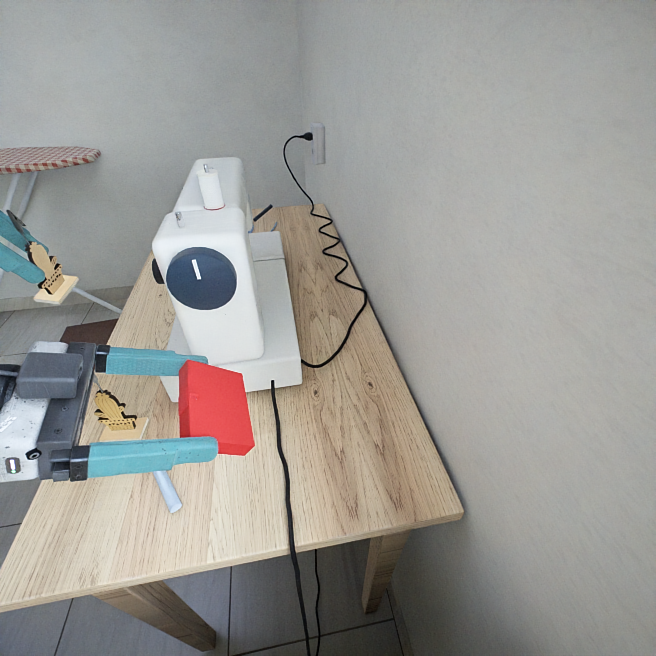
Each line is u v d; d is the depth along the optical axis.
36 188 1.685
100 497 0.455
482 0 0.307
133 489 0.463
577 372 0.254
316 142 1.144
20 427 0.240
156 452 0.273
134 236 1.913
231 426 0.339
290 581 1.006
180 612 0.693
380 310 0.745
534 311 0.290
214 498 0.452
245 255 0.427
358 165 0.779
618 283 0.215
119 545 0.411
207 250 0.389
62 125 1.546
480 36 0.315
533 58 0.259
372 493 0.454
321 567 1.031
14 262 0.464
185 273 0.387
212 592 0.989
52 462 0.252
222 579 1.012
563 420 0.273
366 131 0.689
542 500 0.309
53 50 1.388
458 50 0.351
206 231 0.410
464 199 0.373
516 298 0.310
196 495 0.455
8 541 1.099
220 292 0.410
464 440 0.440
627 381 0.217
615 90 0.203
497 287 0.335
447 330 0.449
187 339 0.489
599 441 0.243
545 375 0.286
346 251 1.025
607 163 0.213
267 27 1.454
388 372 0.618
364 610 0.926
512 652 0.388
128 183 1.740
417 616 0.749
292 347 0.564
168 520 0.432
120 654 0.891
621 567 0.238
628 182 0.202
